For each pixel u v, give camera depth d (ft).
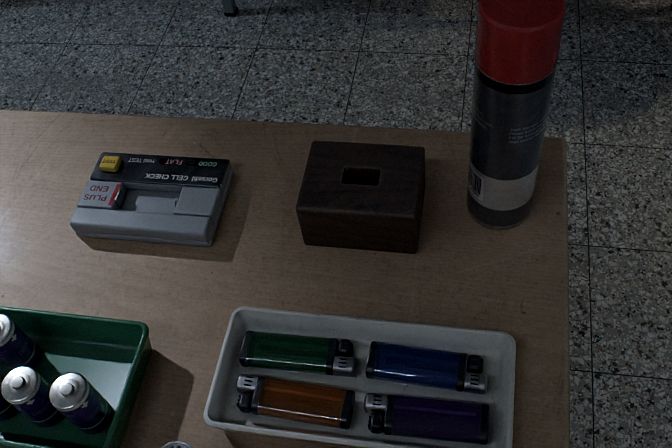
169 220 1.909
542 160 1.984
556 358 1.646
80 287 1.894
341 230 1.808
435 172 1.997
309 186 1.801
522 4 1.380
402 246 1.822
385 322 1.663
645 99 5.943
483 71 1.474
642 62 6.196
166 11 7.282
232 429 1.556
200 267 1.892
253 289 1.836
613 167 5.566
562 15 1.359
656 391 4.508
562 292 1.742
